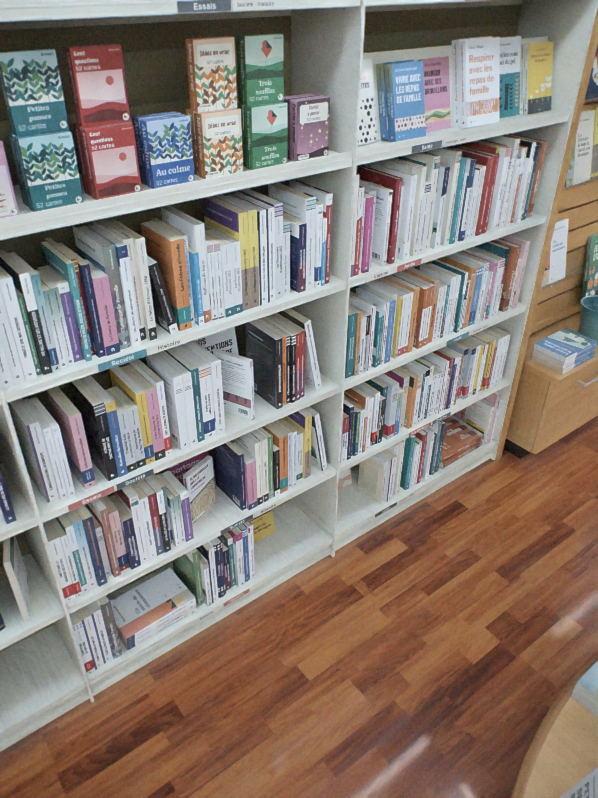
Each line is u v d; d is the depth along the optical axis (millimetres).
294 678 1928
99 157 1228
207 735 1786
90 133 1198
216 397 1657
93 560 1649
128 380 1549
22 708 1753
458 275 2074
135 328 1420
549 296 2714
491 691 1897
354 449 2141
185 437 1655
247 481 1879
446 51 1755
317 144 1524
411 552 2340
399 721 1821
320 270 1681
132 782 1683
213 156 1373
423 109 1688
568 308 2866
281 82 1414
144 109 1445
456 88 1793
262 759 1733
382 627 2077
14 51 1091
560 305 2809
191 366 1584
